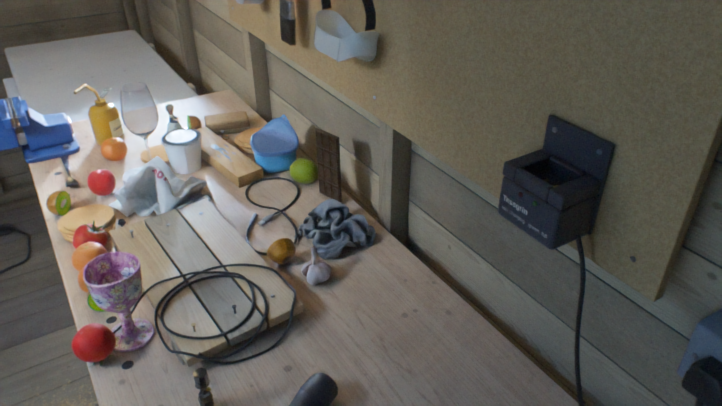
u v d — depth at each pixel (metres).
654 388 0.827
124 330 0.985
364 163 1.387
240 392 0.906
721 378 0.645
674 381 0.794
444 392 0.907
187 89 2.052
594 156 0.706
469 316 1.046
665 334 0.784
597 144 0.697
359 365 0.951
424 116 0.998
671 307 0.763
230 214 1.314
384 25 1.022
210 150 1.502
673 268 0.743
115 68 2.219
